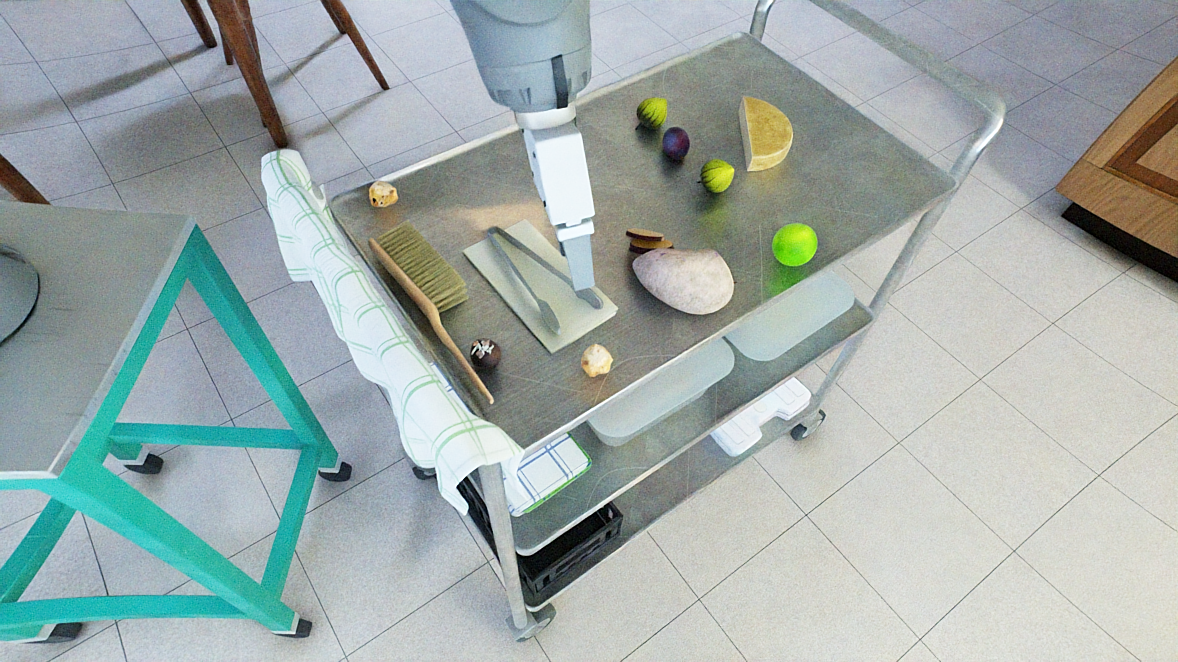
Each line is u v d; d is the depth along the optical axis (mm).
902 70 2647
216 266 1011
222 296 1034
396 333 683
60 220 926
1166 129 1881
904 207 980
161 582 1473
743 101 1058
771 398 1496
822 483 1658
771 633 1459
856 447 1717
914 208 980
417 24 2698
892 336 1919
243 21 2097
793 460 1690
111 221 930
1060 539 1604
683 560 1539
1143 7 2880
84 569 1487
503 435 694
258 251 2006
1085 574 1562
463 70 2541
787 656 1434
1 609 1254
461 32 2679
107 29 2566
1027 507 1645
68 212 935
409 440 720
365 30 2660
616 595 1490
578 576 1296
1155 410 1815
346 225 917
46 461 736
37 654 1404
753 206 970
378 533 1548
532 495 1008
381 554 1521
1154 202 1960
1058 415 1794
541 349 817
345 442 1671
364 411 1721
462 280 827
